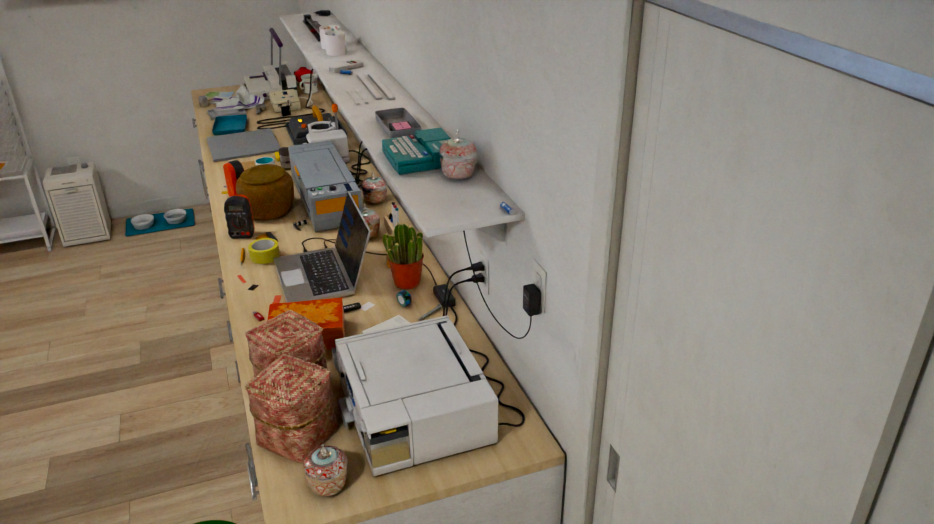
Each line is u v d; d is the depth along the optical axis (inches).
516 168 73.06
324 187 114.18
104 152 189.53
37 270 175.67
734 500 50.04
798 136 38.55
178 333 153.40
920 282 33.29
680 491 56.52
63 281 171.31
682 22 45.79
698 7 43.61
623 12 49.39
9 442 127.19
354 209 101.70
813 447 41.82
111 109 185.35
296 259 105.99
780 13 36.26
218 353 147.47
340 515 67.91
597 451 69.14
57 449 125.60
